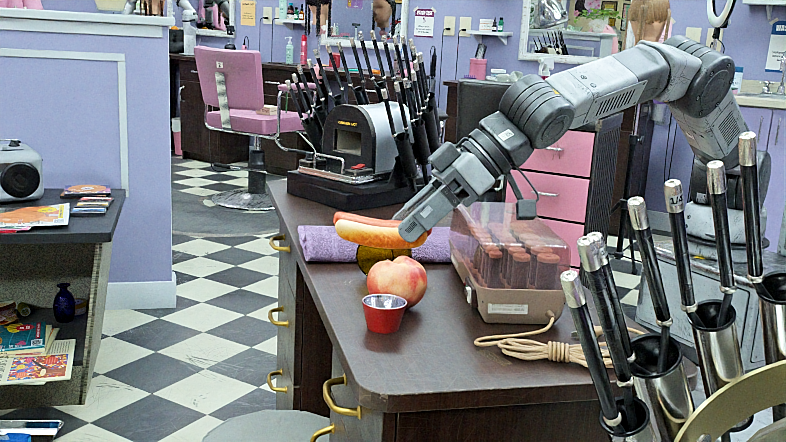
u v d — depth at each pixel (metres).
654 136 5.024
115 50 3.069
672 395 0.615
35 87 3.036
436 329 1.215
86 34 3.032
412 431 1.058
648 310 1.584
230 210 5.010
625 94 1.092
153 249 3.283
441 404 1.019
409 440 1.061
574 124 1.066
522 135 1.023
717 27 4.142
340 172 1.960
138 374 2.729
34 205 2.594
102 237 2.333
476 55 5.541
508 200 3.336
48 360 2.423
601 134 3.160
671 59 1.125
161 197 3.240
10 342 2.475
